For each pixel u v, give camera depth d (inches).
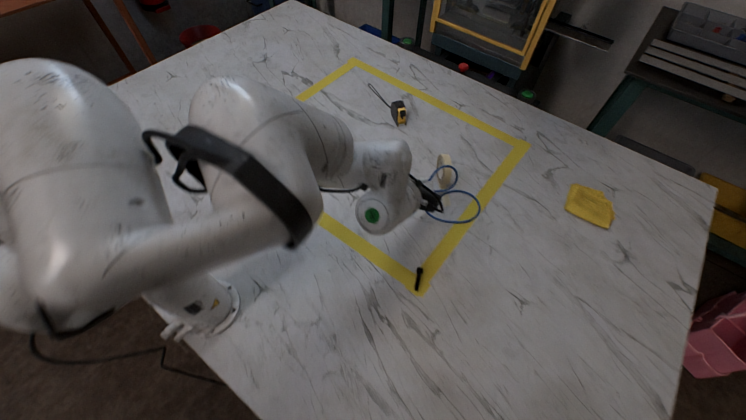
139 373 50.26
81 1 68.70
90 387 48.97
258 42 50.25
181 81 44.28
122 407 47.75
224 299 26.09
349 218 33.29
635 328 28.30
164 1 74.99
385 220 19.49
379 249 31.49
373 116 41.99
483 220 33.84
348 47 50.52
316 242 31.62
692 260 32.25
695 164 64.28
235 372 25.14
